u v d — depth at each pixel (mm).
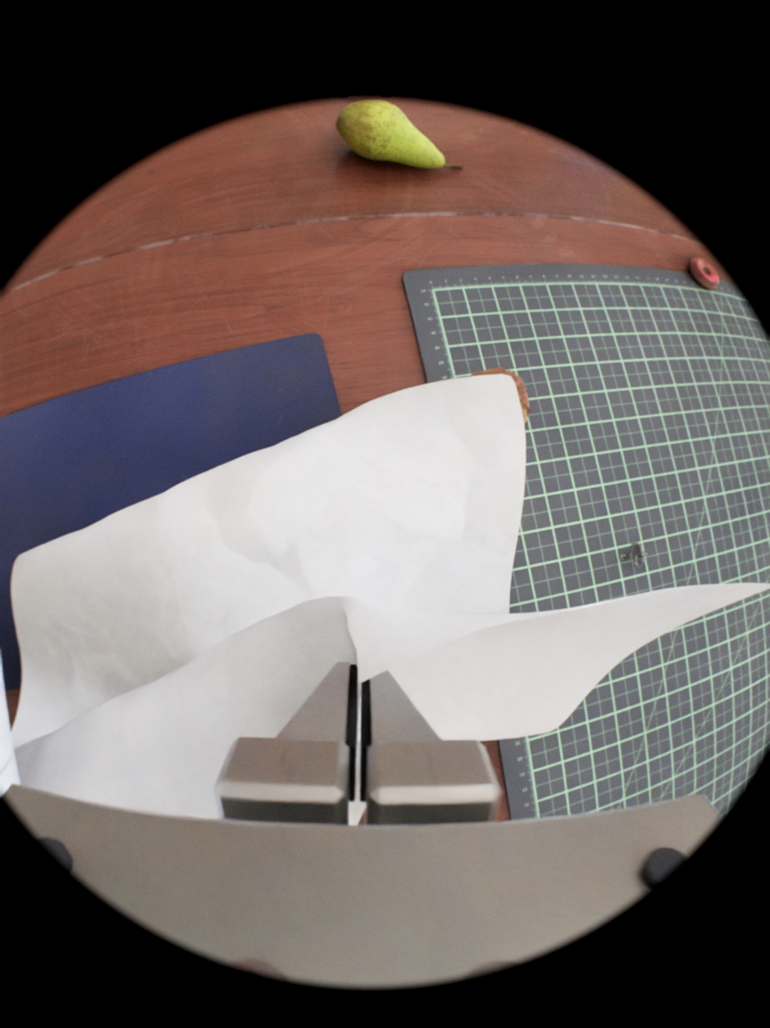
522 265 303
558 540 288
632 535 294
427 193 304
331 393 281
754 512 308
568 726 279
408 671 175
